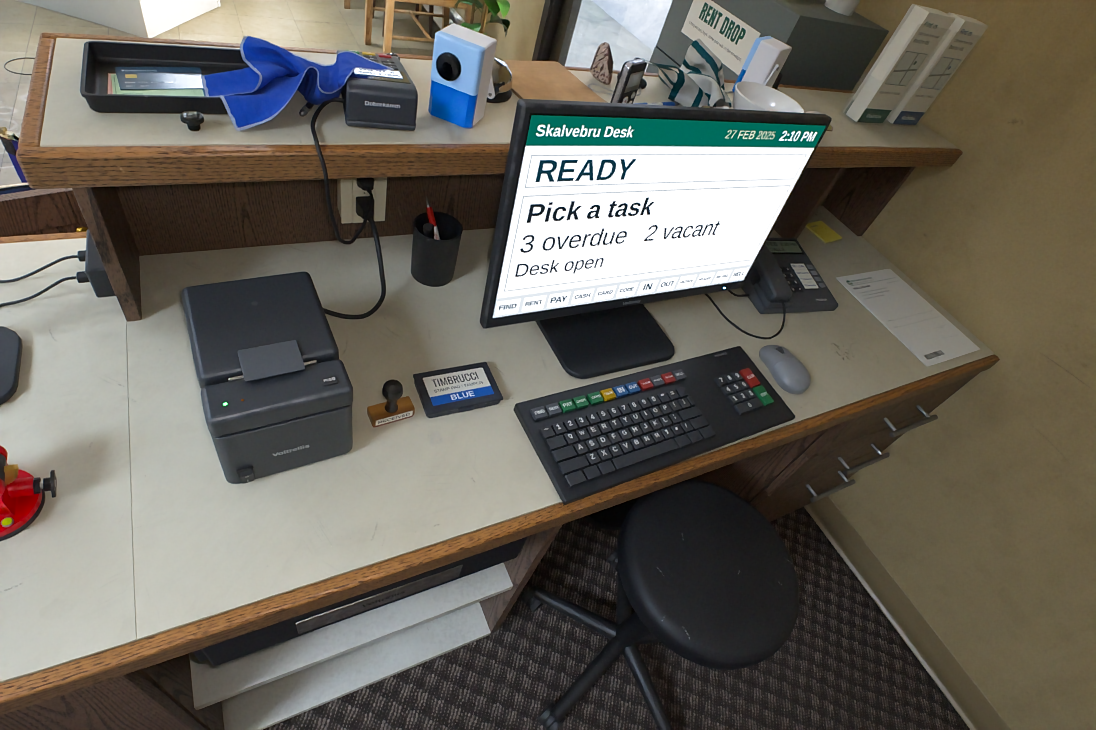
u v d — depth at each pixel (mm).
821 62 1323
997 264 1230
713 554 962
